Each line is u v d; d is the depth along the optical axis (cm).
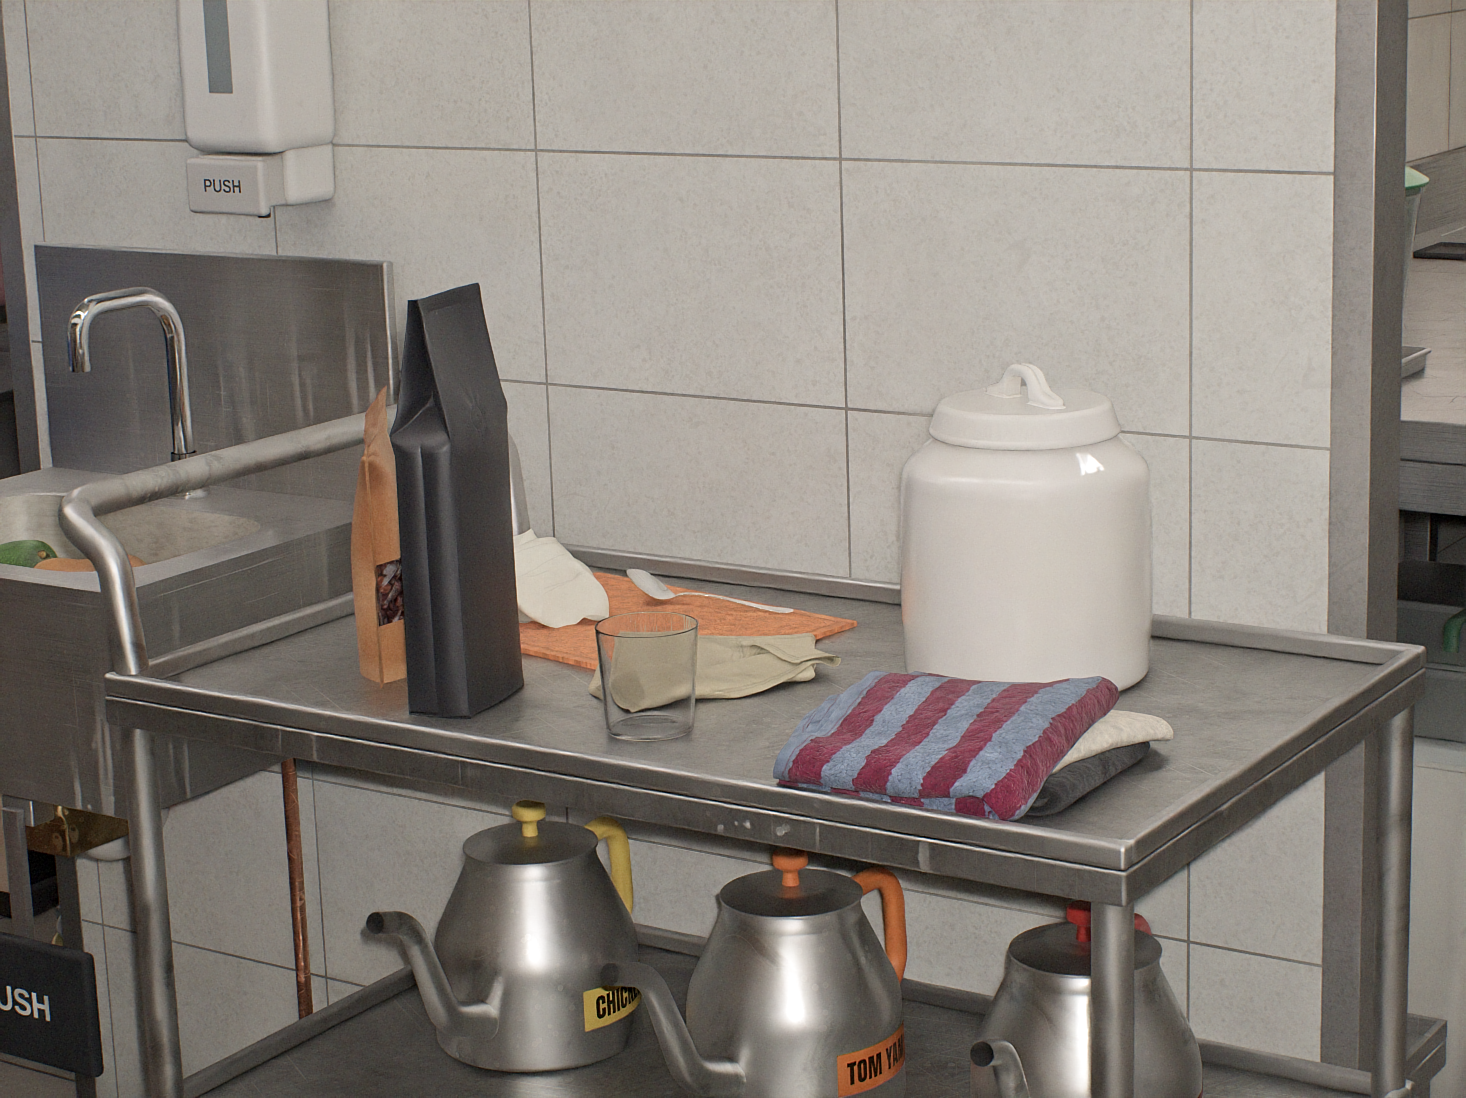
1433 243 396.2
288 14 247.2
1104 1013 167.2
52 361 278.9
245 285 263.0
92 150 272.4
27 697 237.6
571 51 239.6
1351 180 204.5
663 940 245.8
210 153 264.2
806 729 180.6
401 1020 232.6
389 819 269.0
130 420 274.7
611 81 238.0
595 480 247.4
